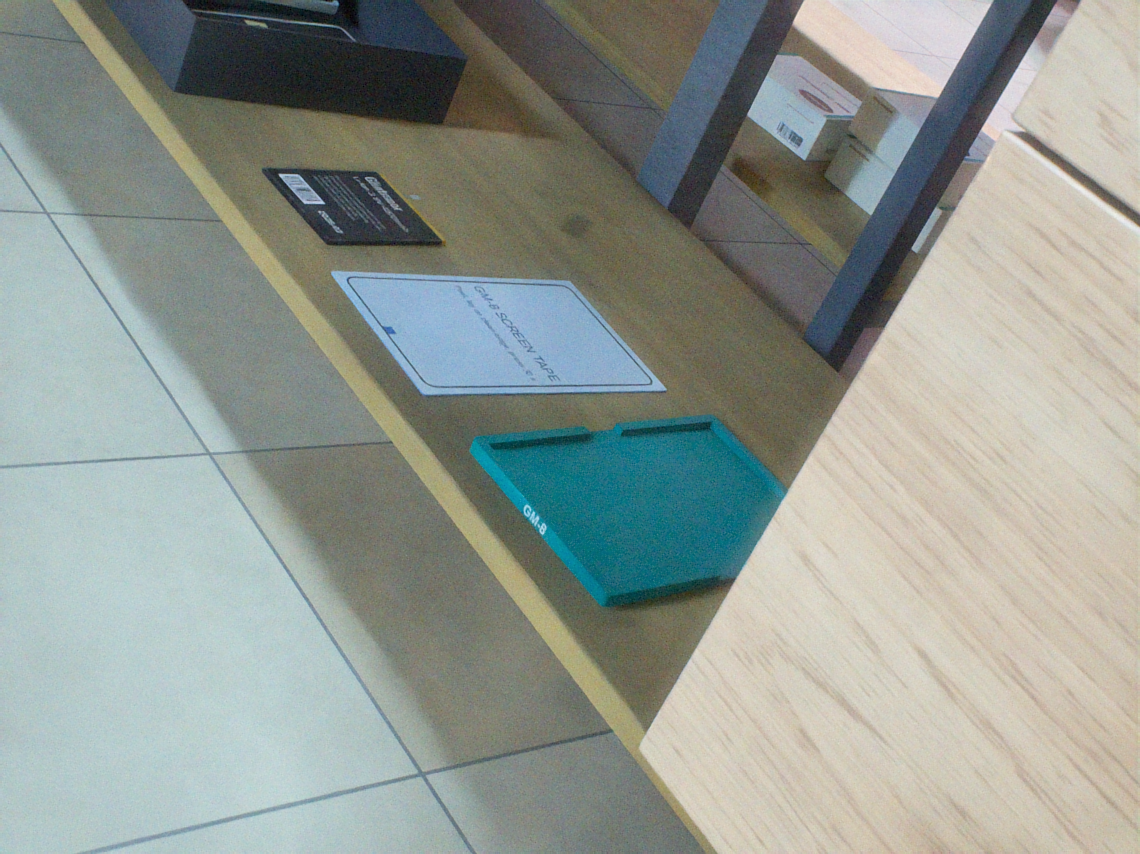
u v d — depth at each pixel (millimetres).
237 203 1133
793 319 1754
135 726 941
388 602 1114
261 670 1015
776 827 558
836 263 1462
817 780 544
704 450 1104
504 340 1124
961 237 493
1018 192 479
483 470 988
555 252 1270
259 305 1354
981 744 496
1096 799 469
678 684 589
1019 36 1293
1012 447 484
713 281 1343
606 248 1313
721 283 1346
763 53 1407
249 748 960
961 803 503
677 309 1274
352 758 986
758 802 564
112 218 1372
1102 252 460
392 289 1119
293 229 1134
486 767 1024
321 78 1287
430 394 1031
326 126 1288
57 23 1622
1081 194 464
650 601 947
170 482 1126
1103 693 466
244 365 1275
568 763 1057
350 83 1304
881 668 522
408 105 1348
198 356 1260
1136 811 461
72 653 967
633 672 888
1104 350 461
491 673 1097
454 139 1366
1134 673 459
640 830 1034
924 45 2903
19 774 884
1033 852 485
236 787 933
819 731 542
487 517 950
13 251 1276
